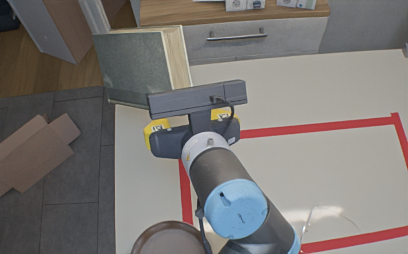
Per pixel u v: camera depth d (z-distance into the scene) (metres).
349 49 1.781
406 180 0.955
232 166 0.405
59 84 2.125
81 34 2.085
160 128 0.542
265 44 1.258
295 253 0.448
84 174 1.876
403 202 0.931
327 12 1.117
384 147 1.001
